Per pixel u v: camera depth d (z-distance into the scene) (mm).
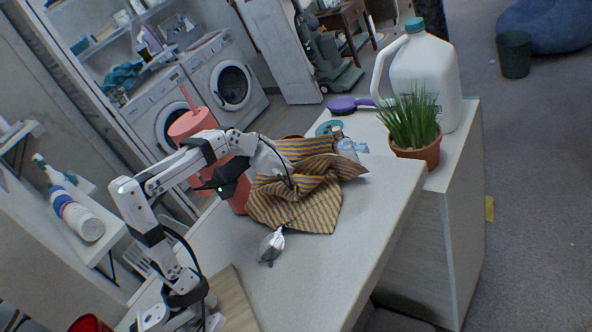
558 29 1823
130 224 392
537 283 1105
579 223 1181
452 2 3436
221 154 445
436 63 645
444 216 675
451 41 2758
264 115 3108
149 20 2883
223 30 2715
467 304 1098
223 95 3267
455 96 697
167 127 2860
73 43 2417
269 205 623
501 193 1469
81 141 1713
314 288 475
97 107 1494
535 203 1348
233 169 517
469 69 2328
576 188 1296
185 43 2773
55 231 745
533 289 1097
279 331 444
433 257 815
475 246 1010
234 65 2780
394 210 521
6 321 643
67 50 1343
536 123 1677
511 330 1033
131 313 580
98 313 547
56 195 882
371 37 3108
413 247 836
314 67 3167
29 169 1518
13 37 1353
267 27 2498
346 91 2759
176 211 2099
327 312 438
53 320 484
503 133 1734
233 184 518
